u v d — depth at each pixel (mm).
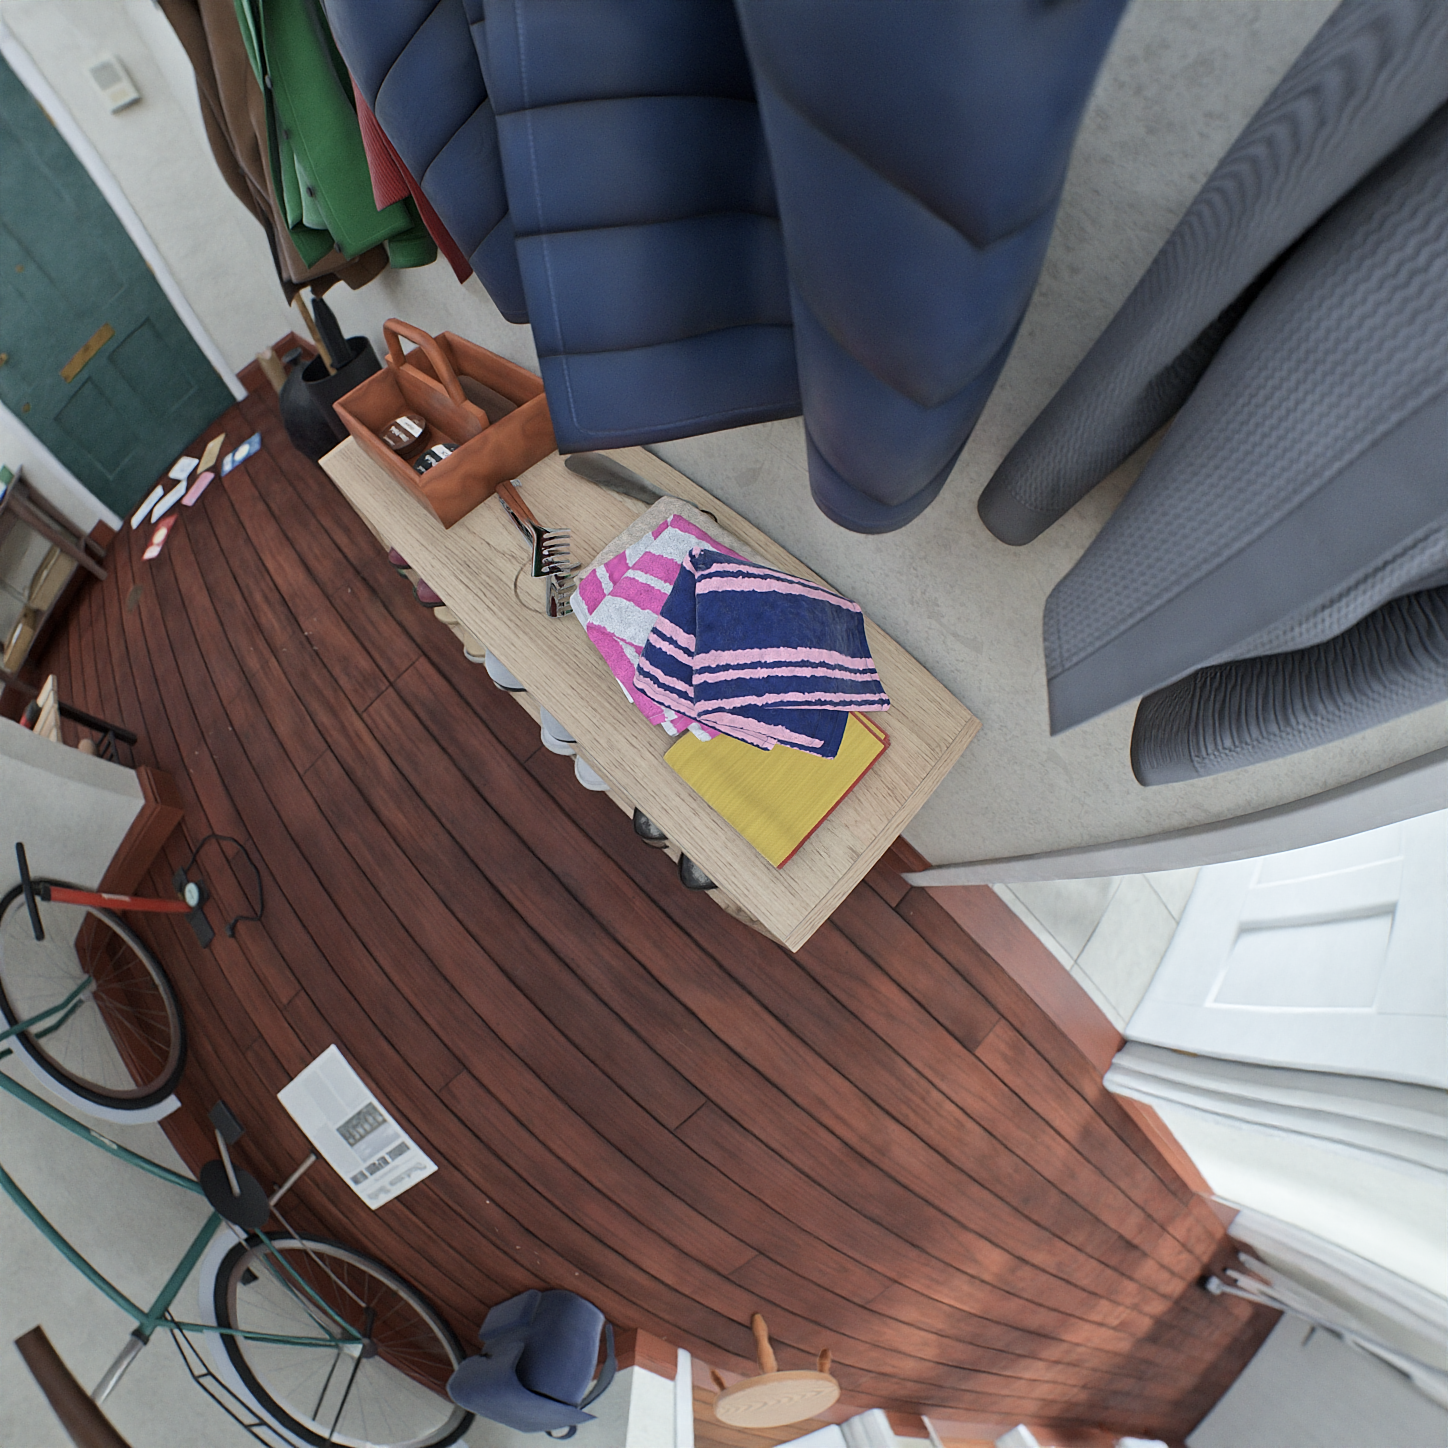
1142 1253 662
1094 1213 776
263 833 1079
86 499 1121
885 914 1044
